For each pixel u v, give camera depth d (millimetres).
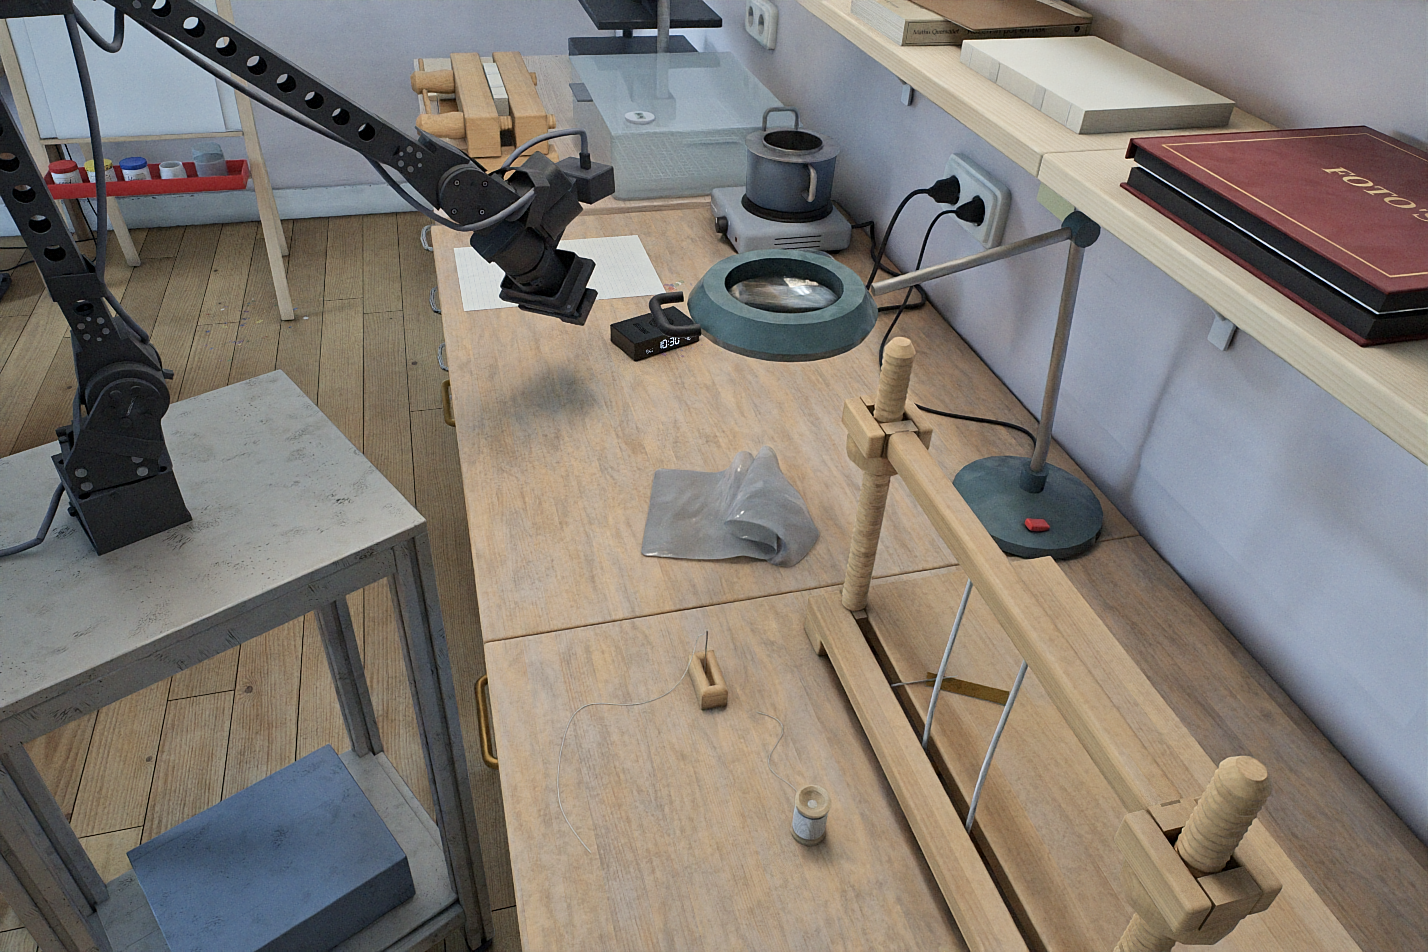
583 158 1142
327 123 919
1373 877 789
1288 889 729
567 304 1145
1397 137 766
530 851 772
